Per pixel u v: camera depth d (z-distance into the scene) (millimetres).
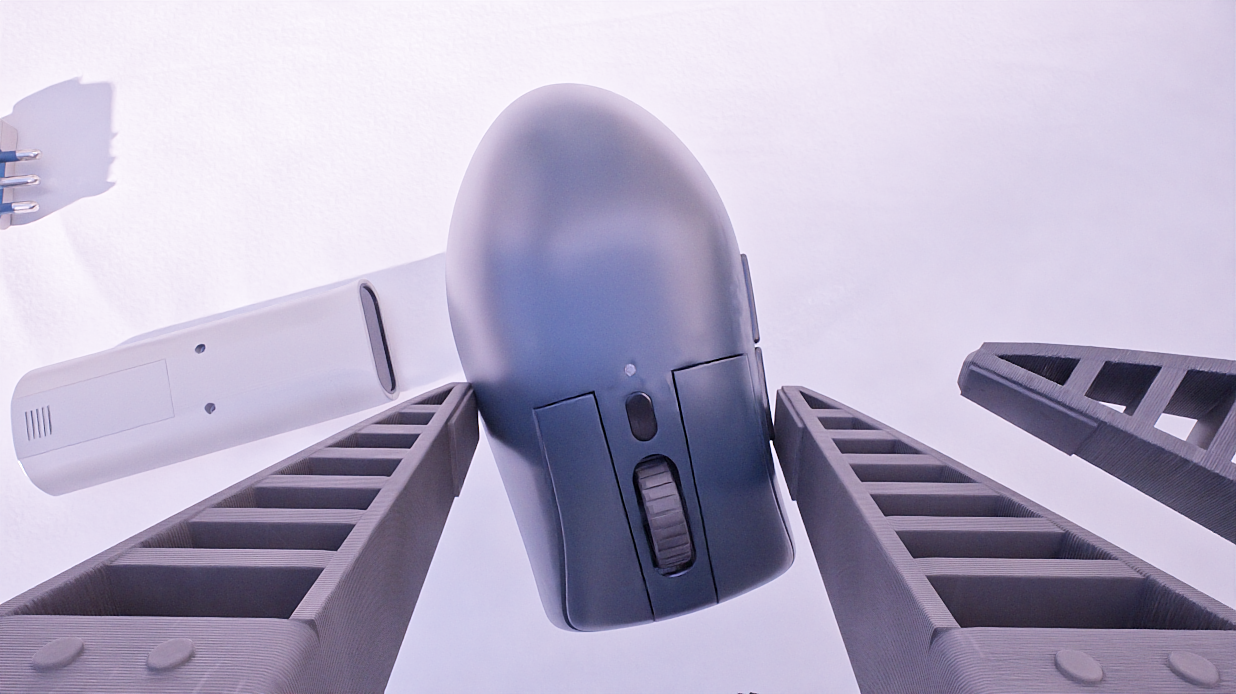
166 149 350
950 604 94
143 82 357
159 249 338
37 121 352
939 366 329
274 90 357
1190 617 87
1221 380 123
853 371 328
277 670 75
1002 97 359
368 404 307
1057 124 356
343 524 103
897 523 104
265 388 299
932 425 323
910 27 368
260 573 93
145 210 343
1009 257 341
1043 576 92
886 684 95
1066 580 92
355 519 104
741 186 348
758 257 340
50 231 340
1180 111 358
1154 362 125
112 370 301
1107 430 125
